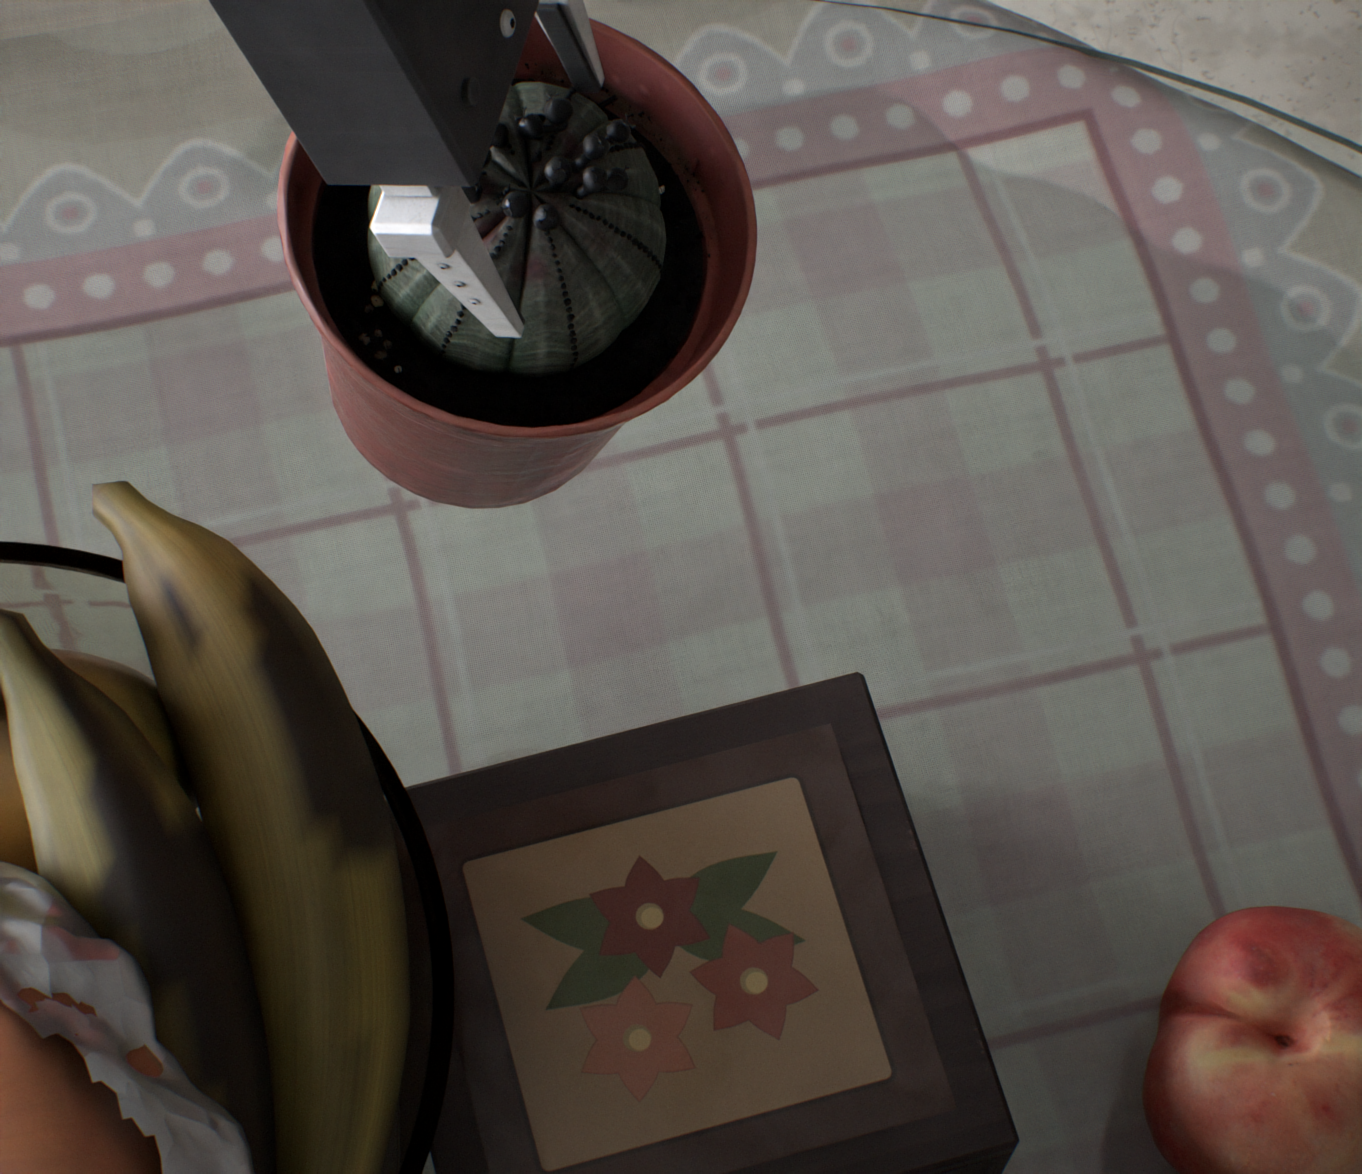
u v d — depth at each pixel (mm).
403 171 620
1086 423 1027
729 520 1009
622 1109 825
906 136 1077
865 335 1041
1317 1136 840
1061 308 1047
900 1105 826
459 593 996
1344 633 995
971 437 1024
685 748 871
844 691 880
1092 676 986
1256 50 2009
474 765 969
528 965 842
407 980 781
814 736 873
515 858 855
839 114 1080
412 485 777
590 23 729
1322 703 984
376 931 778
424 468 755
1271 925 870
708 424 1025
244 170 1065
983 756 974
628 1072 829
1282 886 956
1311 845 962
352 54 586
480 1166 817
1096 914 951
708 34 1092
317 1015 762
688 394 1029
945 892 953
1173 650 991
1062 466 1020
